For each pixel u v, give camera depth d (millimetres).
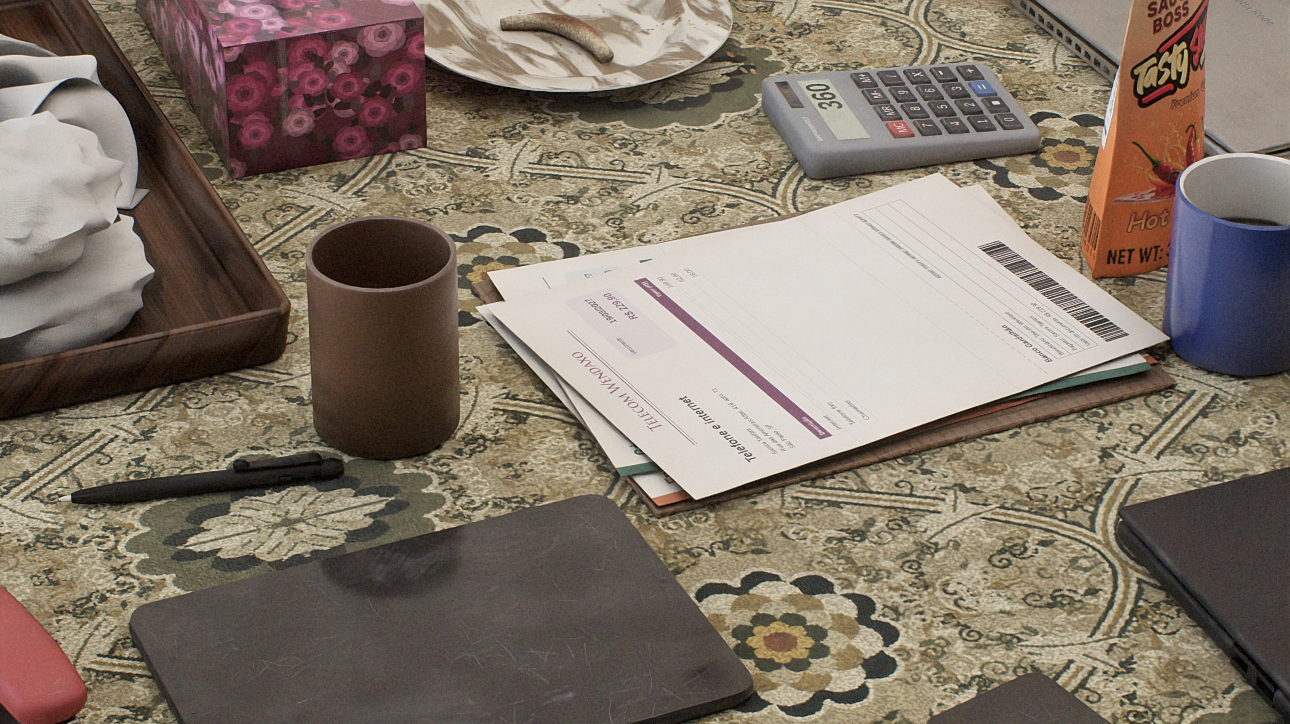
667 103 1999
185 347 1711
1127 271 1830
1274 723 1499
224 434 1687
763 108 1988
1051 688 1503
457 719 1480
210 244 1828
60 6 2065
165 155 1890
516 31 2063
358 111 1918
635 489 1646
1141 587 1586
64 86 1890
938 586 1584
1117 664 1534
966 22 2097
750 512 1635
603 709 1487
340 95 1909
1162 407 1721
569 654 1521
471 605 1552
